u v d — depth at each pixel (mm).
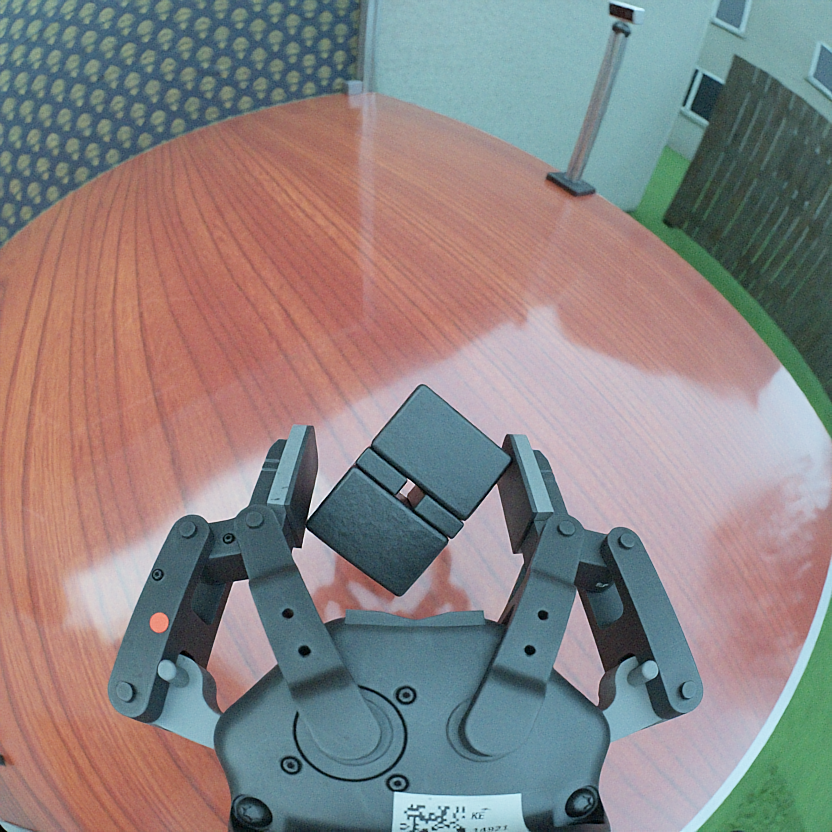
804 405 309
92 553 169
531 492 106
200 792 101
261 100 602
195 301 283
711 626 179
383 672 62
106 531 179
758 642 167
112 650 140
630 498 228
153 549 181
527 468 114
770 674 148
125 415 222
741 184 1591
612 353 295
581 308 319
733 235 1894
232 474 213
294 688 52
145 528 186
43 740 69
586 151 407
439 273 321
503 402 258
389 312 291
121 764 93
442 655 66
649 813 100
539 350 286
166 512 194
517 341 288
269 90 591
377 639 68
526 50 849
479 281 321
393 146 483
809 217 1212
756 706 134
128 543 179
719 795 91
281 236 336
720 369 308
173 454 214
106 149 439
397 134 518
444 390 258
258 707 52
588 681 165
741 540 214
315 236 338
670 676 56
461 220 374
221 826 88
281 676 59
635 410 267
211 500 203
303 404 242
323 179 407
